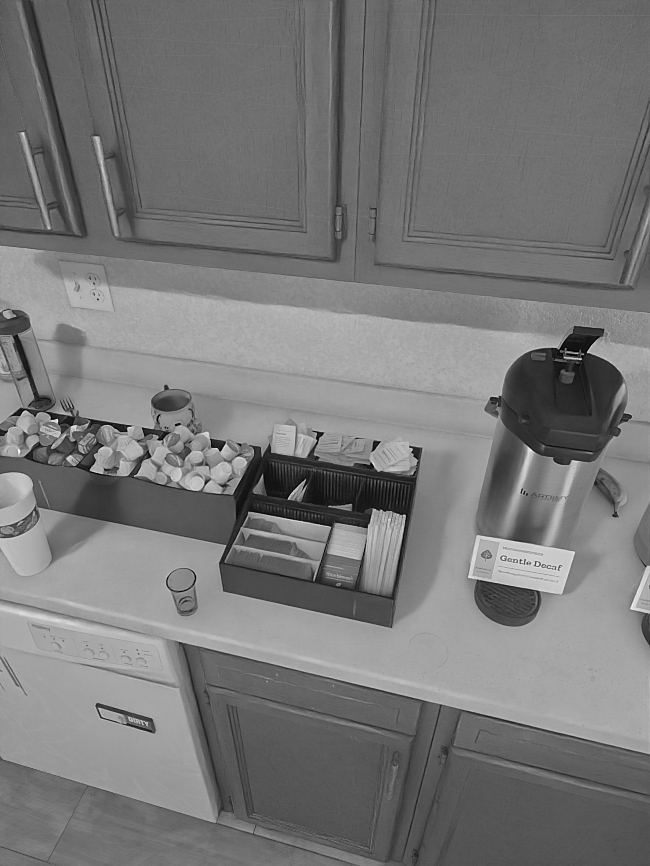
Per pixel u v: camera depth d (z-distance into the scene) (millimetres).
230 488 998
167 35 709
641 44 605
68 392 1432
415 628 900
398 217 760
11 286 1397
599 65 624
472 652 867
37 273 1355
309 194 771
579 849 1052
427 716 933
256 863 1414
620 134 655
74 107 800
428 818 1148
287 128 738
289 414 1363
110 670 1040
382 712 920
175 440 1023
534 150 685
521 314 1129
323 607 911
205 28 694
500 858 1159
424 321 1188
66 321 1419
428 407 1289
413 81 666
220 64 713
